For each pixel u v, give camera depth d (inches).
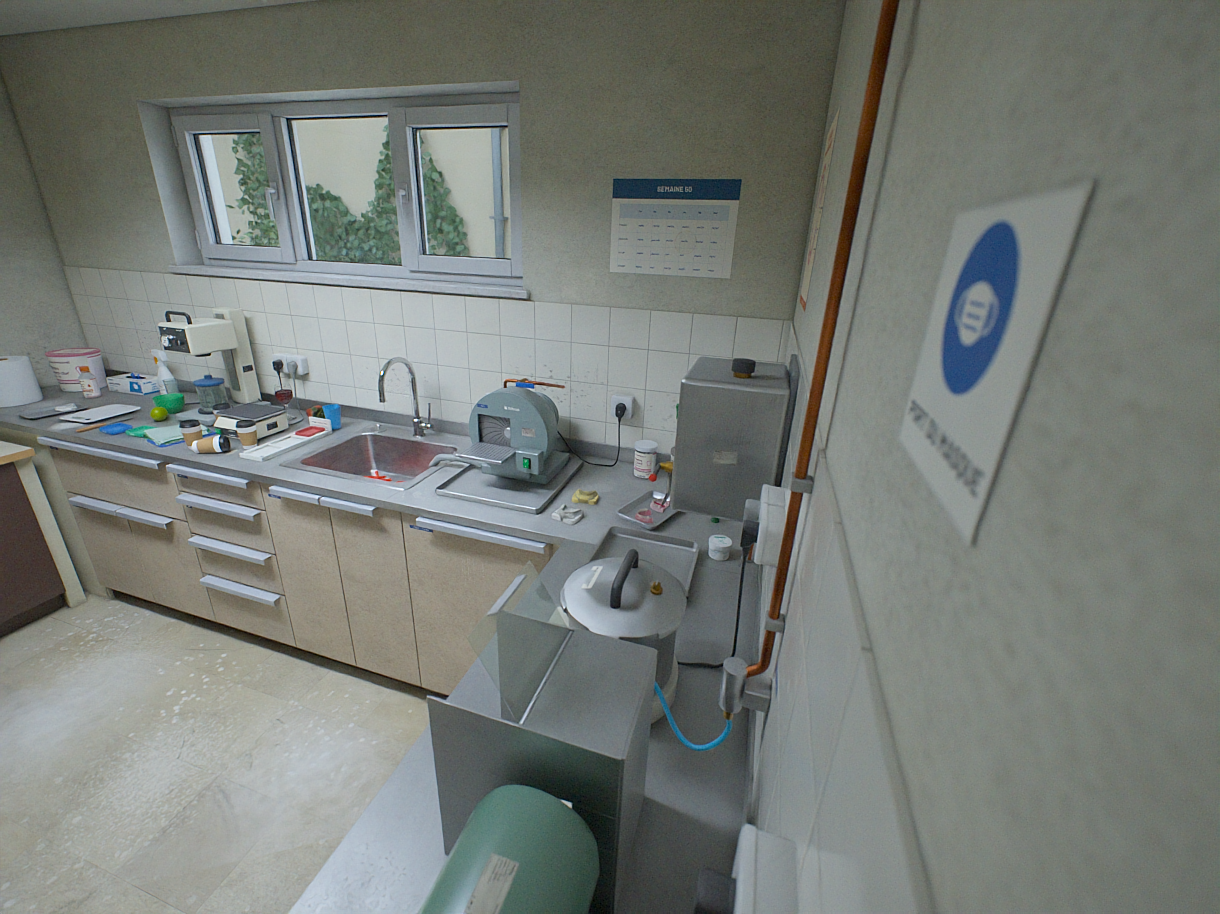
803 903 13.19
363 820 29.19
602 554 55.08
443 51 68.04
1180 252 4.32
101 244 98.60
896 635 9.90
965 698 6.85
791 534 24.04
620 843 23.60
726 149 61.93
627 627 32.56
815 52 56.33
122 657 84.14
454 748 24.34
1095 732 4.47
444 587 67.67
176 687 79.06
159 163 89.73
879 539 12.03
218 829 60.58
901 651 9.50
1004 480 6.67
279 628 82.02
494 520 61.13
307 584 76.16
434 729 24.32
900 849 7.64
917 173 13.52
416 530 65.78
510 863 19.08
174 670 82.09
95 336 107.60
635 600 34.30
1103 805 4.27
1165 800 3.71
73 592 94.28
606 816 22.64
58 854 57.54
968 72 10.56
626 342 73.37
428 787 31.09
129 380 101.06
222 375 100.09
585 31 62.31
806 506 24.14
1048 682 5.20
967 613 7.15
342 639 78.00
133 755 68.64
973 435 7.68
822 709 14.31
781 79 58.04
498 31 65.23
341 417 93.45
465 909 17.71
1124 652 4.28
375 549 69.25
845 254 19.63
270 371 95.93
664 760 33.33
